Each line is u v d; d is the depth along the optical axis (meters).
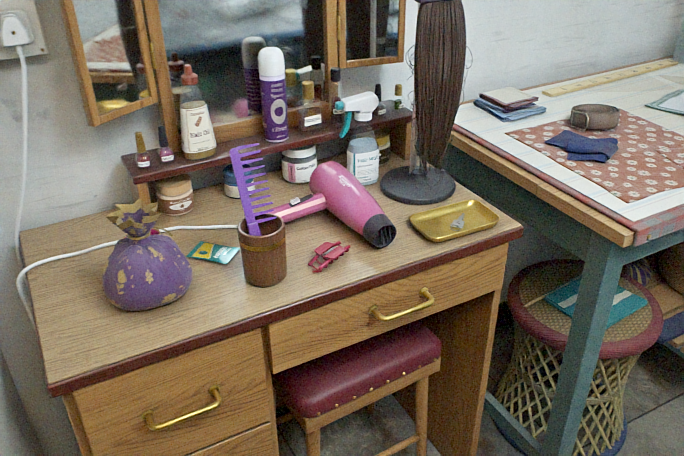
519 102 1.369
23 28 0.942
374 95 1.175
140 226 0.866
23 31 0.943
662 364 1.862
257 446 1.065
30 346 1.261
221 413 0.988
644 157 1.190
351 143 1.222
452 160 1.374
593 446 1.541
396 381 1.304
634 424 1.674
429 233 1.098
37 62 1.030
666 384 1.794
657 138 1.263
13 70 1.019
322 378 1.227
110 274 0.900
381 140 1.302
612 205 1.041
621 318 1.419
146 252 0.897
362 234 1.064
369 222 1.045
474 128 1.321
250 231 0.965
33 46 0.989
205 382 0.942
